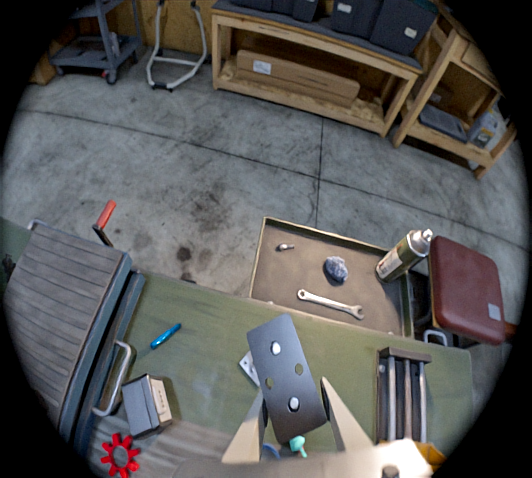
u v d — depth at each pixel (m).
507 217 1.721
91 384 0.410
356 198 1.538
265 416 0.158
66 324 0.370
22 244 0.549
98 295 0.402
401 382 0.521
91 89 1.735
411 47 1.410
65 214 1.203
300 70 1.702
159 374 0.474
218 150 1.572
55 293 0.390
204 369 0.491
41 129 1.476
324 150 1.717
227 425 0.448
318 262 0.704
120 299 0.528
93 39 1.861
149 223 1.251
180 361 0.492
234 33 1.942
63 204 1.229
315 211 1.441
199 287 0.573
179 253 1.196
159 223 1.260
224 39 1.994
